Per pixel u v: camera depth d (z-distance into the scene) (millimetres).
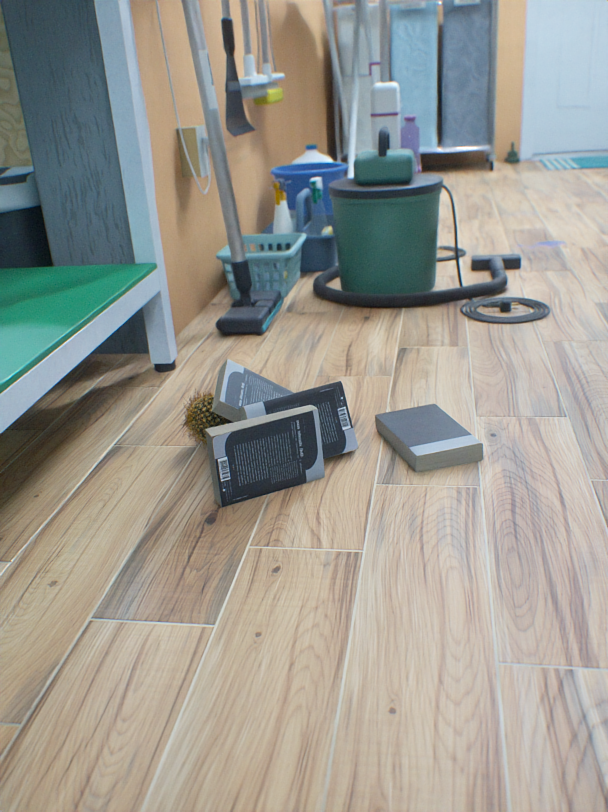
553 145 4583
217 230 2187
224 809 650
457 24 3885
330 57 4358
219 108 2202
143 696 777
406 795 651
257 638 845
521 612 854
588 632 818
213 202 2148
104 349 1766
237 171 2397
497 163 4413
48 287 1405
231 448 1084
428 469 1159
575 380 1442
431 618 855
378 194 1888
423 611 867
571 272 2144
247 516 1079
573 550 953
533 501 1064
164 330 1593
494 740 697
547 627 829
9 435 1388
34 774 697
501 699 742
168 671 807
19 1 1489
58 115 1566
